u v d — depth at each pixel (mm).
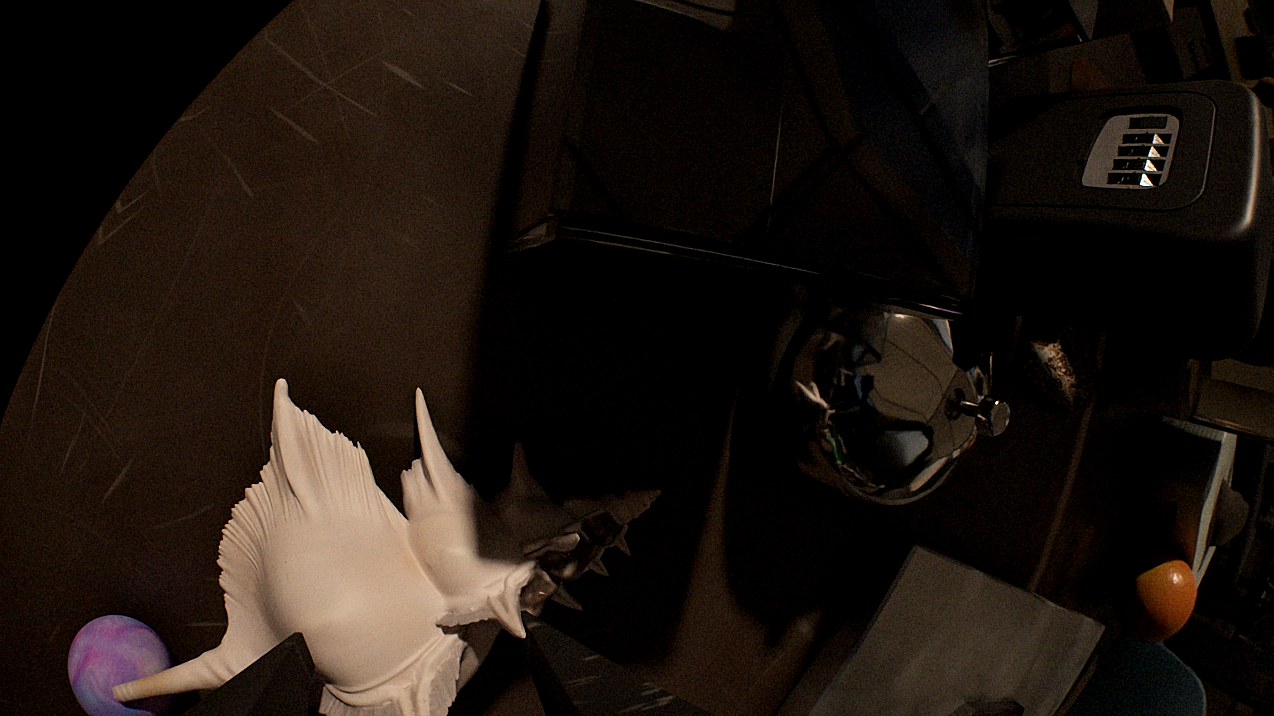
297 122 108
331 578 92
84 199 573
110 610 107
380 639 90
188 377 110
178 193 101
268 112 105
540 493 126
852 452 131
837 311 134
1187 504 258
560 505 125
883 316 127
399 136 117
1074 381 176
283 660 74
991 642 220
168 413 109
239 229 108
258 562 102
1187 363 190
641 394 150
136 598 111
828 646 191
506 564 106
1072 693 355
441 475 119
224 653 99
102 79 539
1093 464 258
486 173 126
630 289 144
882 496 138
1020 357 197
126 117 575
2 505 89
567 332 140
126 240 98
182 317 107
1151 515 301
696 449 159
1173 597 259
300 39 104
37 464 94
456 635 98
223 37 609
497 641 150
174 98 603
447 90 119
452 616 99
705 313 152
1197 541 261
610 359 145
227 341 112
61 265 575
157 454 109
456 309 130
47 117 506
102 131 562
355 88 111
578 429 146
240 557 105
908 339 124
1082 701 494
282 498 105
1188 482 252
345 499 108
